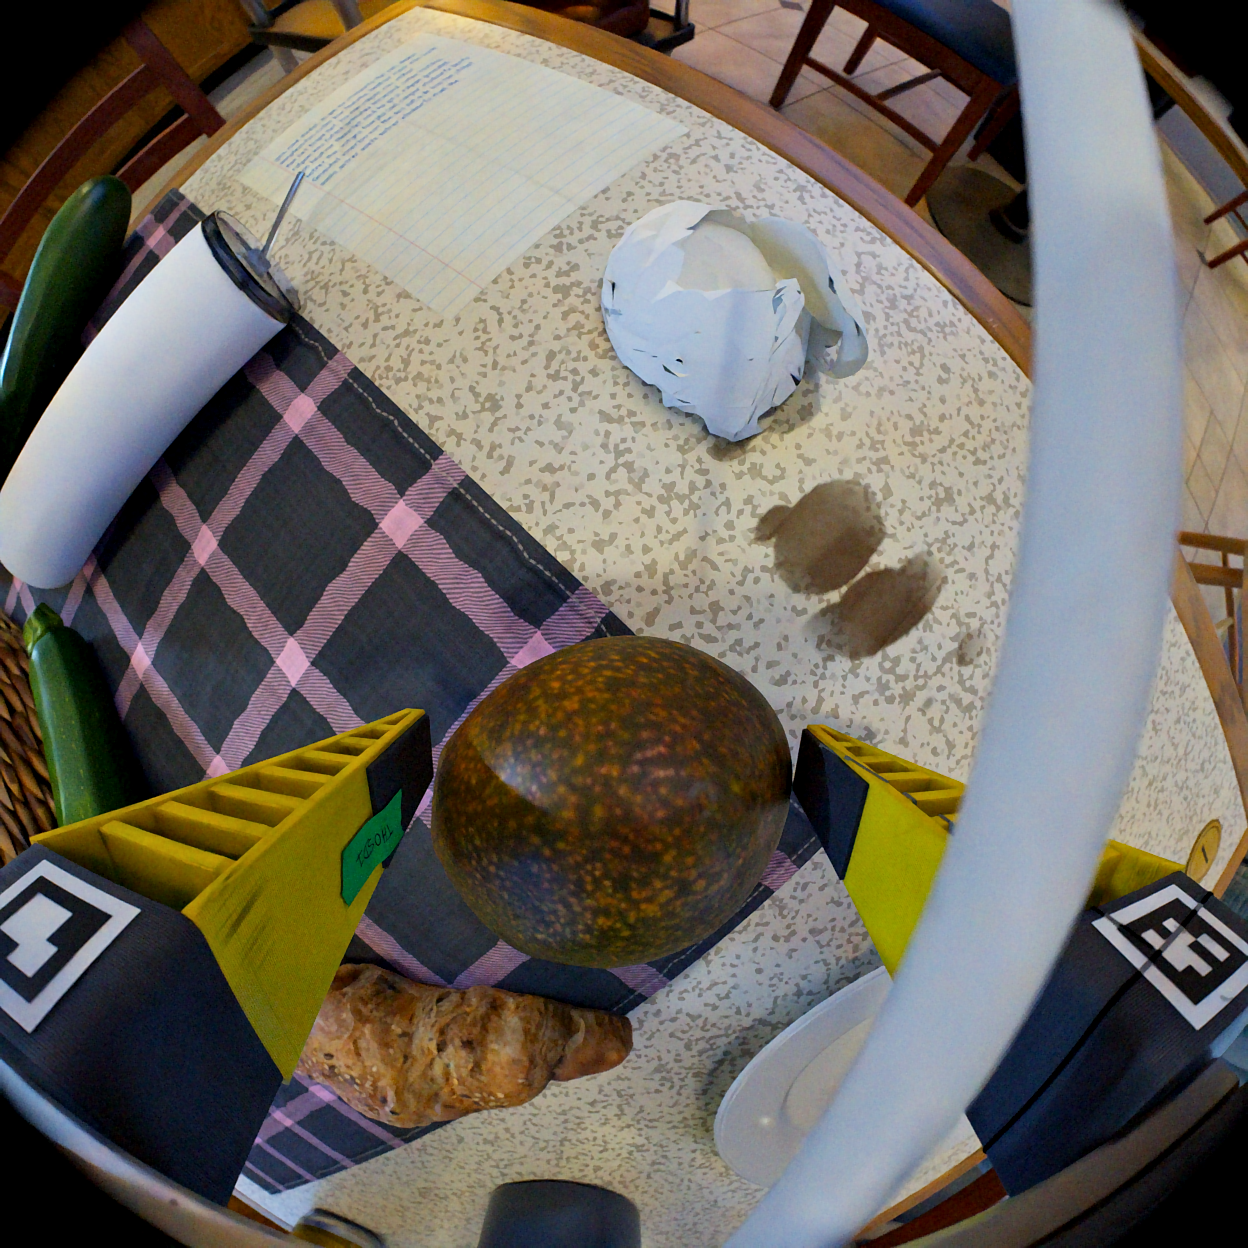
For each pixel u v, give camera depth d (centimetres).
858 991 14.1
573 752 8.4
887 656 15.8
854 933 16.0
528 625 15.5
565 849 8.0
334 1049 11.5
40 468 10.1
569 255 15.3
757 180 15.3
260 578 15.4
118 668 15.3
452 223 15.2
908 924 6.0
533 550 15.5
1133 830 16.1
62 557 12.4
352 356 15.3
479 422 15.4
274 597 15.4
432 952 15.7
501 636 15.5
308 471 15.2
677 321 12.9
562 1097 16.1
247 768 6.4
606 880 7.9
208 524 15.2
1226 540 68.4
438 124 15.0
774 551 15.6
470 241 15.2
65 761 11.6
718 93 15.1
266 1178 16.1
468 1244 16.5
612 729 8.5
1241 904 47.7
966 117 56.7
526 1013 13.6
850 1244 67.4
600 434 15.5
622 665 9.8
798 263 14.2
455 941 15.7
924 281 15.5
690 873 8.0
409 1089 11.4
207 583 15.2
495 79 15.0
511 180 15.2
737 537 15.6
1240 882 51.6
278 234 13.6
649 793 8.0
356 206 15.1
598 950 8.4
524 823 8.2
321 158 15.0
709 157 15.3
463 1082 11.9
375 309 15.3
